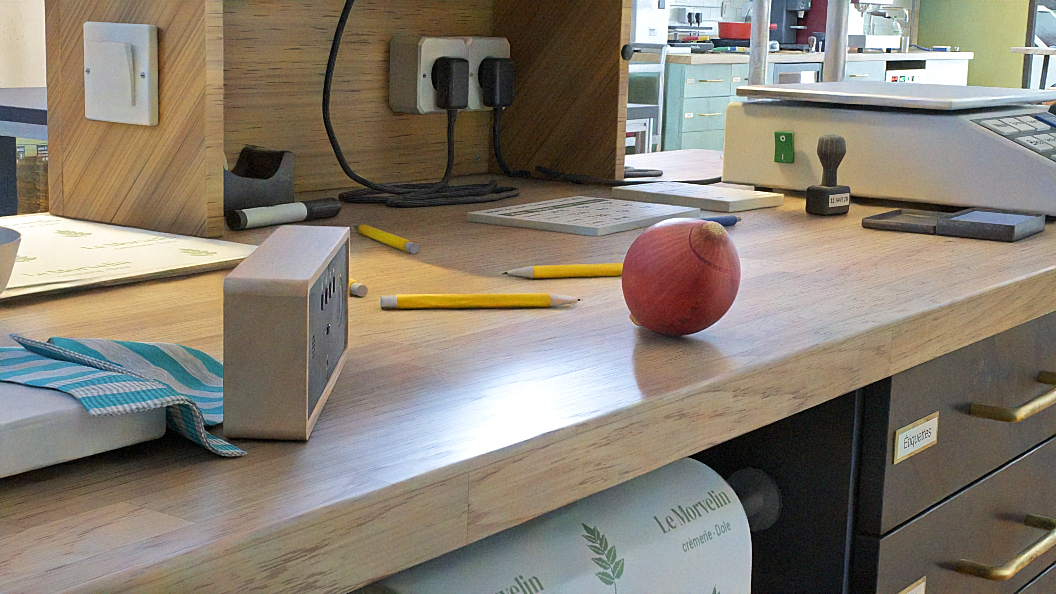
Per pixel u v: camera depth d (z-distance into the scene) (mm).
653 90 7753
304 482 672
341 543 650
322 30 1677
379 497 666
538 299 1076
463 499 713
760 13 2188
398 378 864
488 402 818
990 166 1654
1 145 4397
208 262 1169
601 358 930
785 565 1211
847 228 1543
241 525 615
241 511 632
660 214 1537
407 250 1299
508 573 908
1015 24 10928
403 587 859
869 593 1185
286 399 724
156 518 620
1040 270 1322
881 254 1379
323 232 867
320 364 786
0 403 664
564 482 779
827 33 2039
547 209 1546
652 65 7506
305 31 1657
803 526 1198
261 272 734
